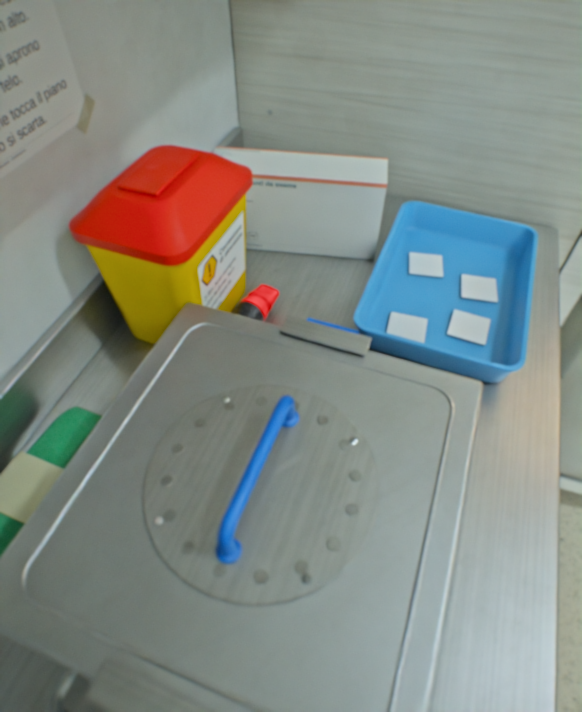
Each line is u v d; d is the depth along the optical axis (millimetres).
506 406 539
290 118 789
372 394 393
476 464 494
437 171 773
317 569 303
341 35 671
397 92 703
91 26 460
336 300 648
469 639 392
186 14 600
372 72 694
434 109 703
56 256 501
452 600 411
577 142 671
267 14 682
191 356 418
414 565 307
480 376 550
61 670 377
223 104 757
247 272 685
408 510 330
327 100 747
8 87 393
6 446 482
